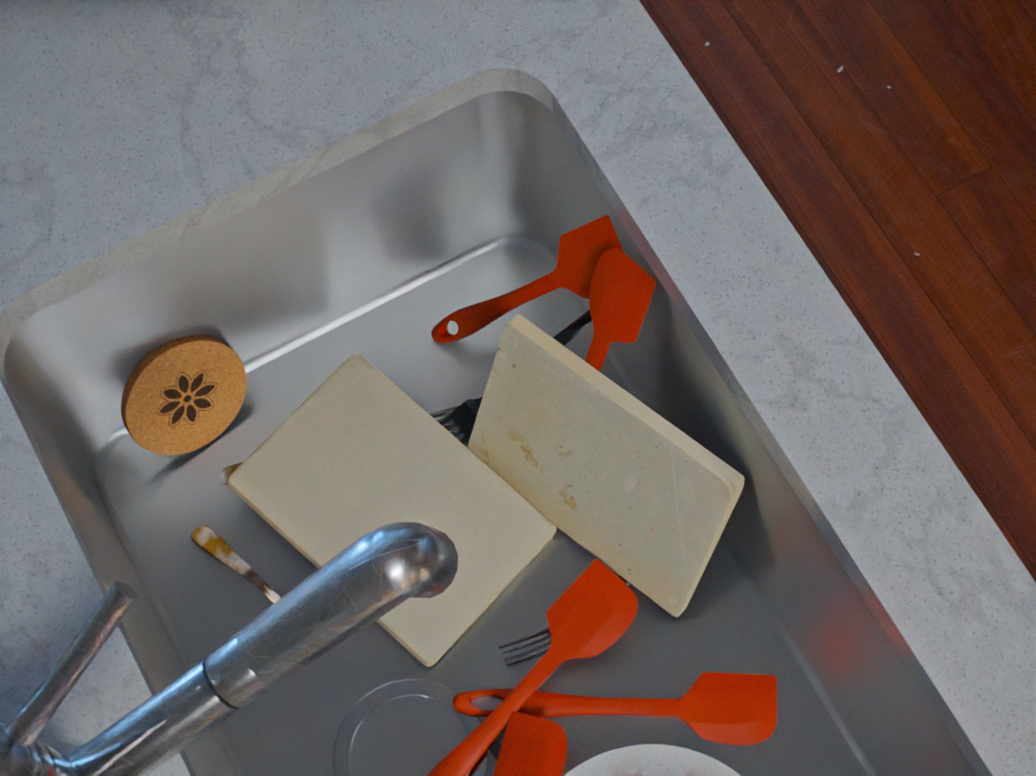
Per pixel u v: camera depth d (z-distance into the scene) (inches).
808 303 46.66
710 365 48.17
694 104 48.86
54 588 44.12
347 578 36.08
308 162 48.81
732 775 51.10
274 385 56.45
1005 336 85.41
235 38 49.82
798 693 52.69
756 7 92.27
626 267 49.19
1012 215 87.75
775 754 52.05
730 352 46.19
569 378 51.29
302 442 54.50
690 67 91.02
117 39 49.86
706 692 52.51
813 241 87.37
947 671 43.09
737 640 53.29
